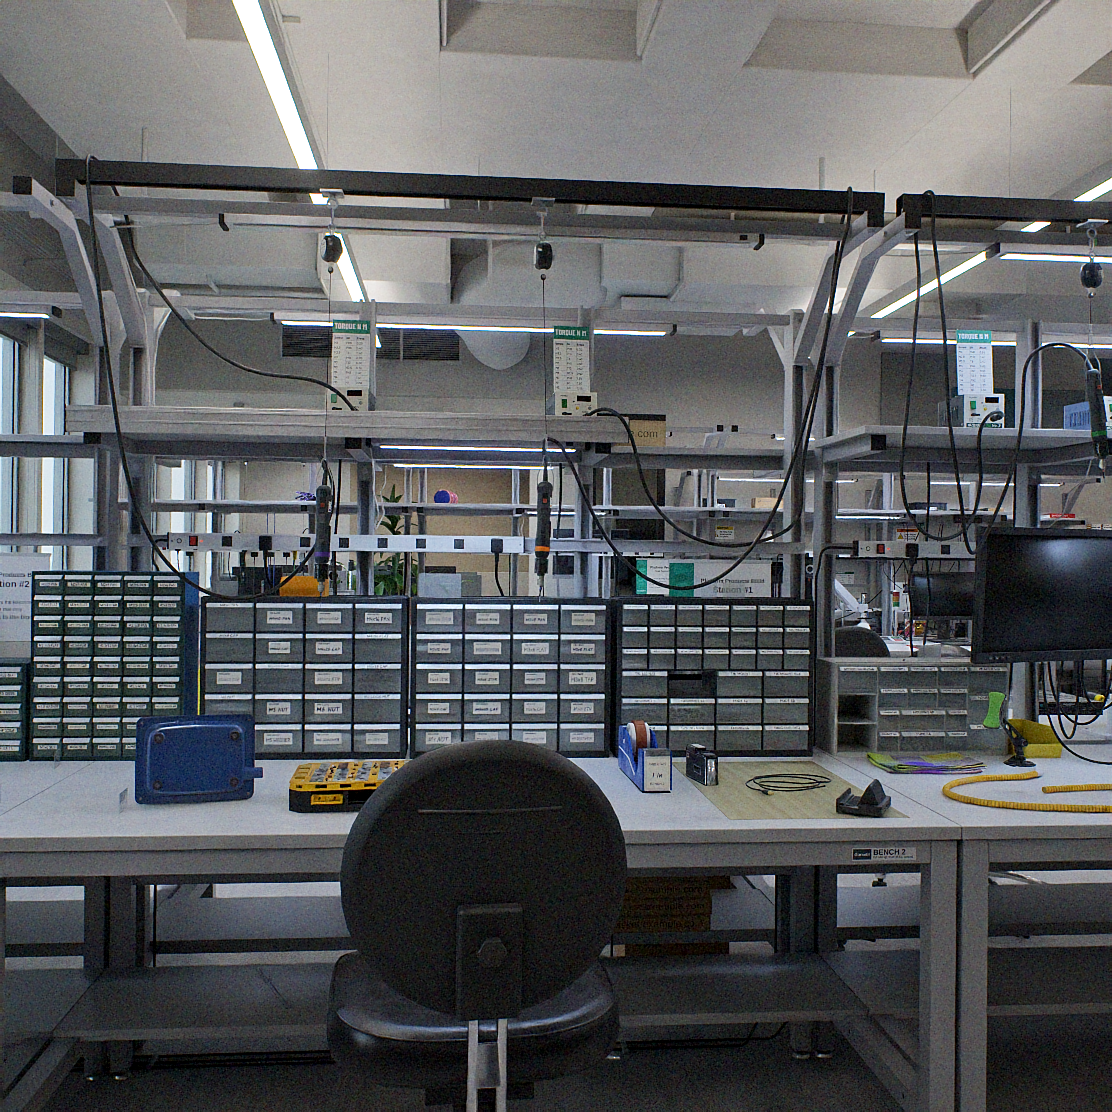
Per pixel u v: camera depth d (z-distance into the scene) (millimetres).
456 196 2430
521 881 1612
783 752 2838
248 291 8153
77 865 1977
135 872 1986
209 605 2700
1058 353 10149
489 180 2398
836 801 2201
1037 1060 2960
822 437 3017
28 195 2314
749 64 5370
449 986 1607
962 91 5606
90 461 9024
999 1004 2612
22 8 4849
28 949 3009
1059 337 3502
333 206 2460
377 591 9446
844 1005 2597
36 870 1970
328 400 2588
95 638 2676
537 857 1616
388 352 9603
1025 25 4968
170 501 6357
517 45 5269
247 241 7624
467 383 9662
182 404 10404
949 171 6758
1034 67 5324
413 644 2753
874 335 3467
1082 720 3548
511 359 9282
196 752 2234
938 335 3467
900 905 3354
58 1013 2506
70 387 9023
